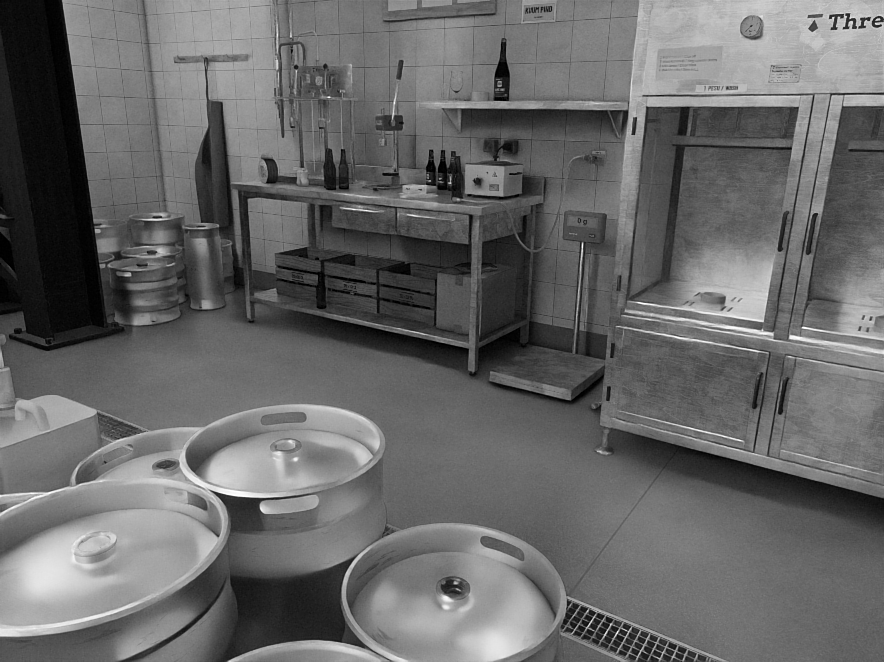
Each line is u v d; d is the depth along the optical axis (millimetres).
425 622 1225
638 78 2469
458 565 1386
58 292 4189
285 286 4570
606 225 3827
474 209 3439
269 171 4274
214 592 1099
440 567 1377
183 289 5072
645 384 2724
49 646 934
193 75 5310
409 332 3889
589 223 3661
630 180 2565
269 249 5316
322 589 1343
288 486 1342
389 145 4485
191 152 5531
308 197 4022
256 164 5174
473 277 3572
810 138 2231
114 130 5385
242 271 5542
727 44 2292
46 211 4051
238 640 1359
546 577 1353
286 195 4163
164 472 1677
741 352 2497
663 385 2686
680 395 2659
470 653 1167
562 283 4053
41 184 4003
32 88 3879
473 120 4116
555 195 3947
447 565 1385
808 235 2260
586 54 3668
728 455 2615
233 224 5468
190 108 5415
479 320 3658
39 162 3974
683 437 2693
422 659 1157
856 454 2377
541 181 3943
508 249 4193
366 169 4596
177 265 4970
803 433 2452
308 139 4843
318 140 4796
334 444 1513
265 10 4777
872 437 2338
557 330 4143
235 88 5105
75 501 1269
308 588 1328
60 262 4168
